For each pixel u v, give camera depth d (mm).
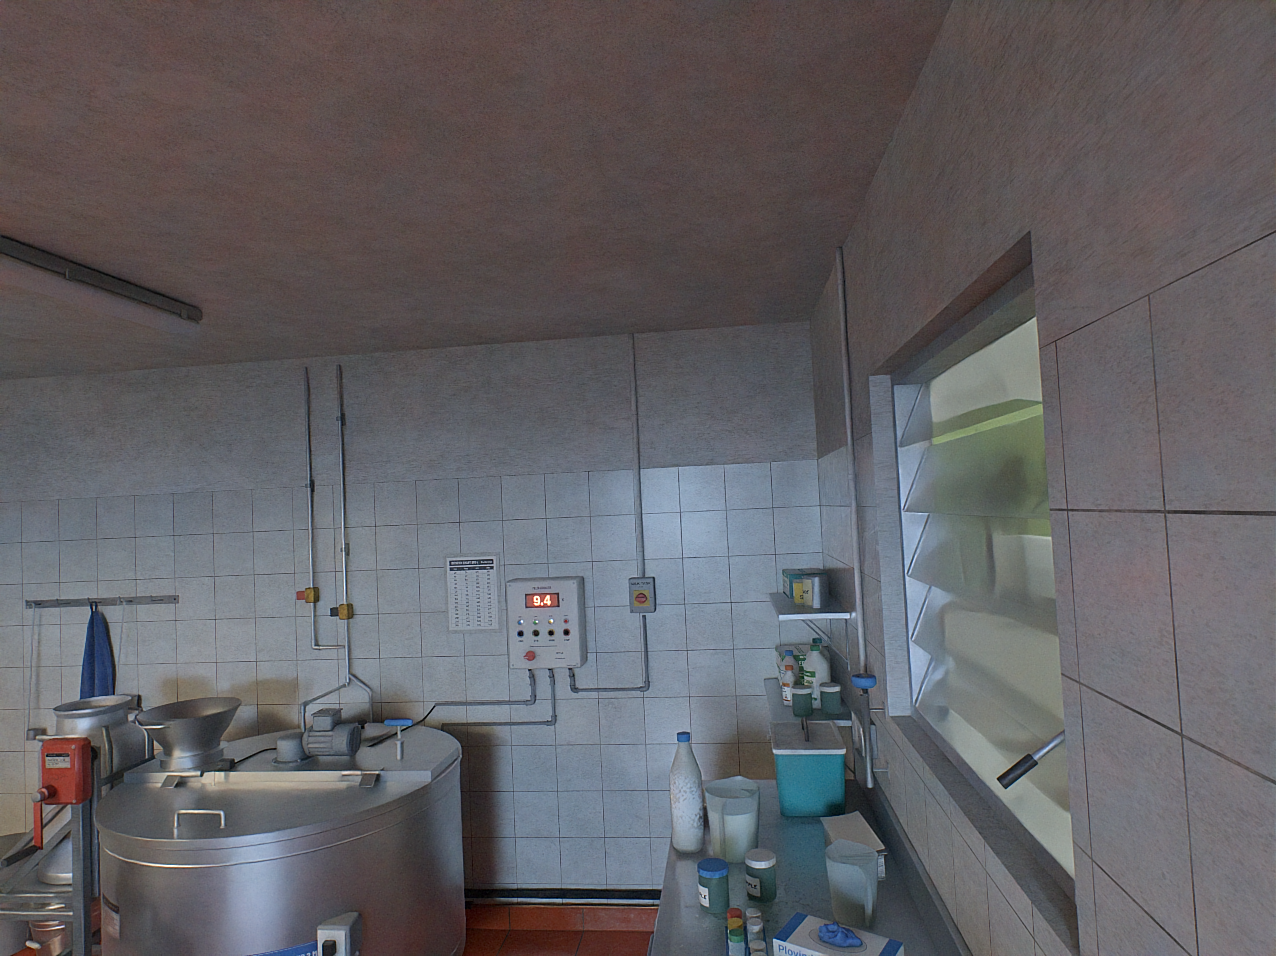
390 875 2405
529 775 3378
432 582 3460
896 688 2010
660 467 3359
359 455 3522
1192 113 624
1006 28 997
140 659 3612
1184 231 642
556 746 3369
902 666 2011
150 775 2696
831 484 2884
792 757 2235
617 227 2104
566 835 3350
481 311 2904
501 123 1515
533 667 3259
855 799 2350
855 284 2173
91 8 1128
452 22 1199
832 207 2033
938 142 1318
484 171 1723
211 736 2769
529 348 3446
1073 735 906
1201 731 655
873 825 2158
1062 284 874
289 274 2369
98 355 3327
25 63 1252
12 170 1614
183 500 3615
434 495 3473
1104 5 751
